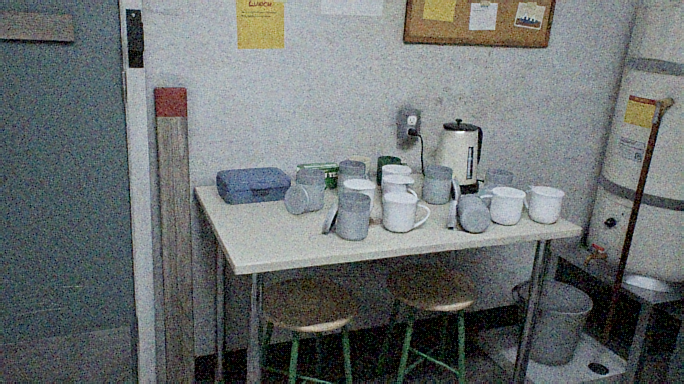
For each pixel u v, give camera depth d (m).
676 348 2.080
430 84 2.098
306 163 2.012
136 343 2.030
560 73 2.302
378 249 1.497
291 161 1.989
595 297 2.790
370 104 2.034
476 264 2.453
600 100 2.423
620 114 2.216
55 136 1.692
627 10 2.327
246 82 1.846
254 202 1.762
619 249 2.237
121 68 1.700
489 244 1.627
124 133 1.759
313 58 1.904
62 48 1.629
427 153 2.187
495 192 1.706
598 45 2.328
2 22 1.544
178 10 1.707
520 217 1.722
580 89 2.365
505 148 2.317
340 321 1.714
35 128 1.666
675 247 2.136
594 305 2.806
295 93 1.918
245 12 1.778
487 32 2.105
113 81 1.703
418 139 2.152
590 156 2.501
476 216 1.621
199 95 1.804
